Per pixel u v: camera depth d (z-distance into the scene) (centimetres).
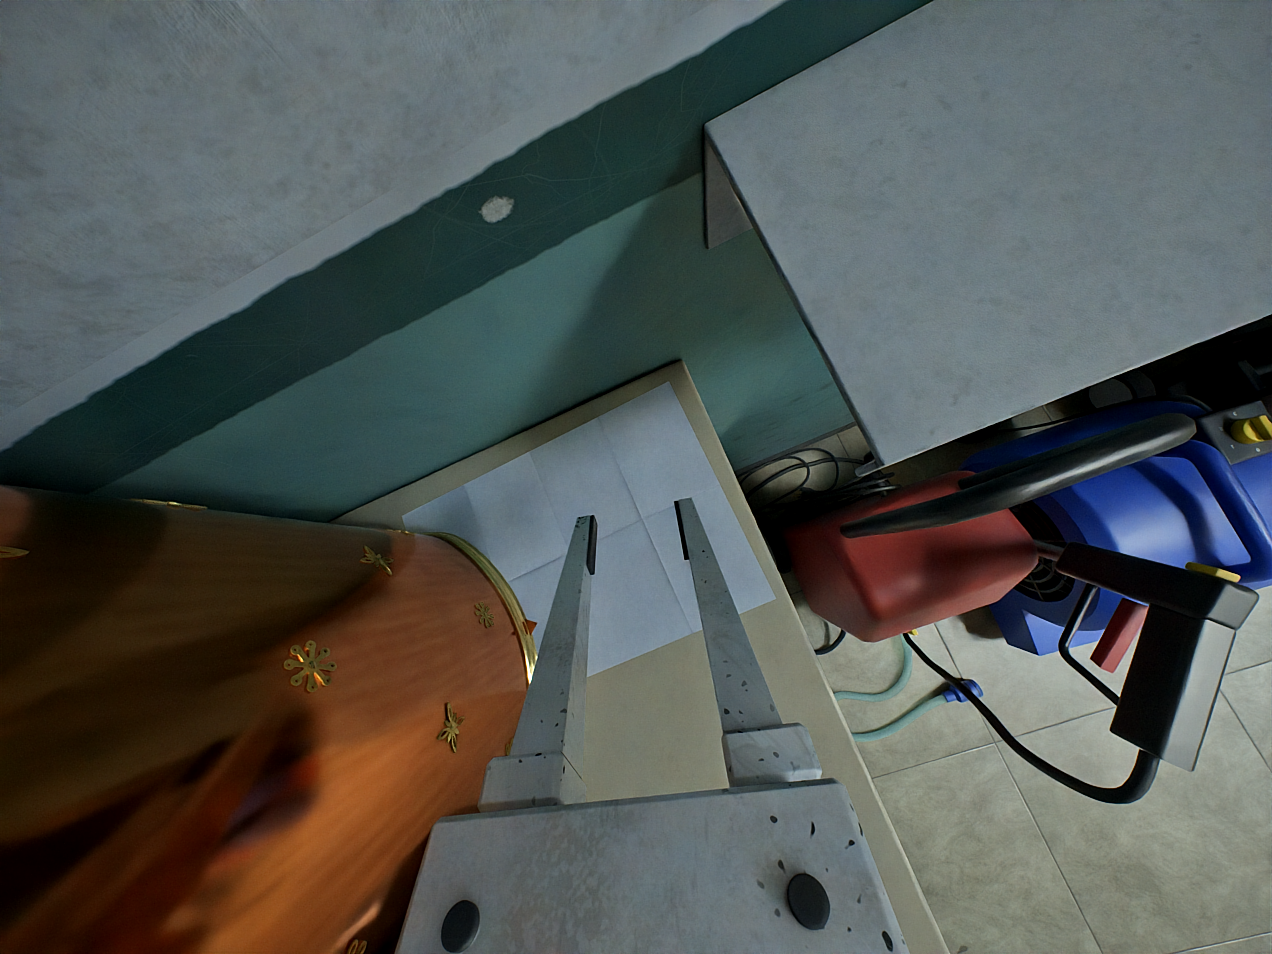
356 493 31.5
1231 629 34.1
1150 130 11.0
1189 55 11.1
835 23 12.4
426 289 16.0
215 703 10.2
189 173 10.1
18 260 10.4
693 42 11.5
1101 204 11.1
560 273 17.9
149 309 12.8
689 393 29.1
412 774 15.0
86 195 9.8
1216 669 33.9
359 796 12.7
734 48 12.0
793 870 6.5
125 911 7.5
